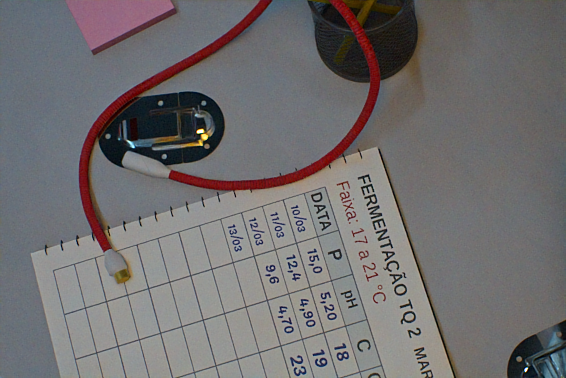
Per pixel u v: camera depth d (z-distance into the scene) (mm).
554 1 1183
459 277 1121
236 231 1139
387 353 1097
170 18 1214
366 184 1140
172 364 1112
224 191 1162
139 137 1173
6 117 1202
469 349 1104
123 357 1118
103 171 1178
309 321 1111
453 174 1147
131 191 1171
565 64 1165
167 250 1140
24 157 1189
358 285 1116
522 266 1119
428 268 1126
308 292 1118
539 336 1100
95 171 1179
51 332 1130
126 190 1171
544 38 1174
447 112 1163
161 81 1193
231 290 1125
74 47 1215
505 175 1143
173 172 1160
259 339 1111
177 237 1143
